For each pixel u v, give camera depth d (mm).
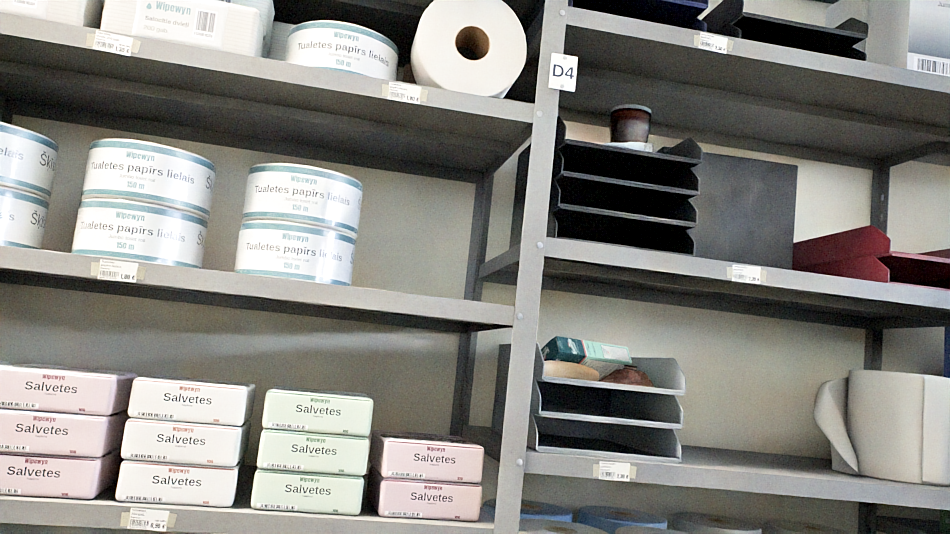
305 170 1268
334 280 1286
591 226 1483
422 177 1791
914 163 2043
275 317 1699
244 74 1244
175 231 1243
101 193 1217
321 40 1303
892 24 1574
